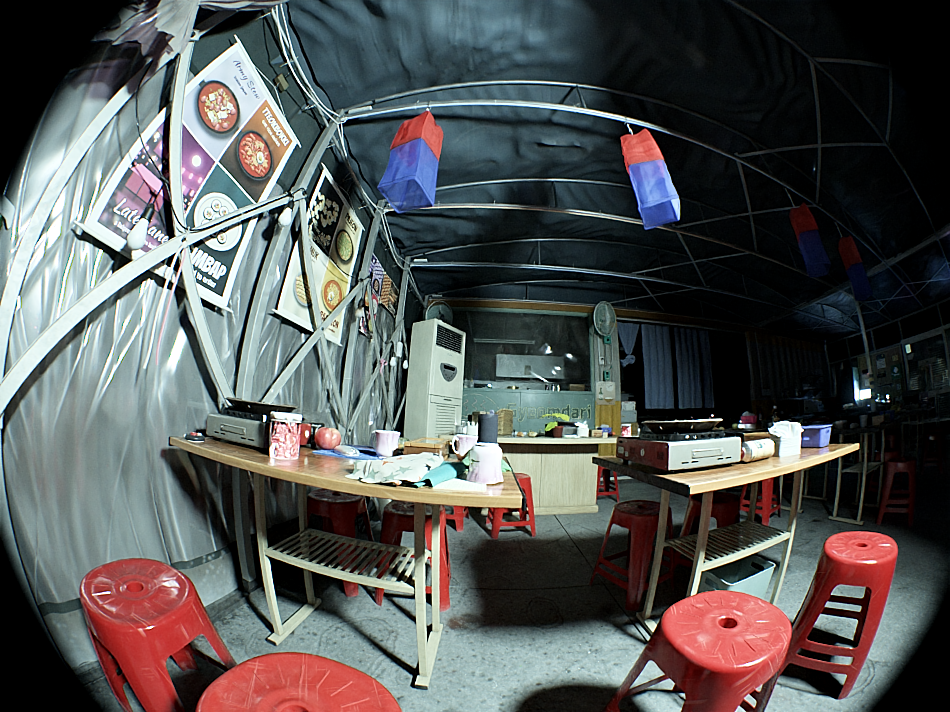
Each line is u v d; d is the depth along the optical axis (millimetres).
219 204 685
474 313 4508
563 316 4442
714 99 1052
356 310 1844
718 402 6927
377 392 6834
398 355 2897
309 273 1318
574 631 844
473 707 474
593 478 2555
